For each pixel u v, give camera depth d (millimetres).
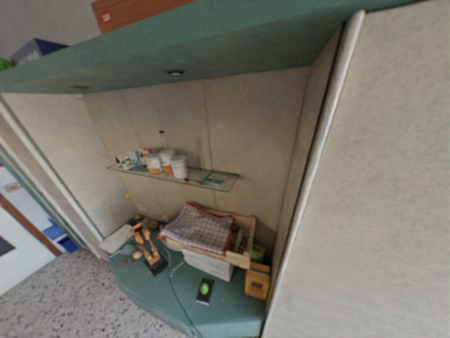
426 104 221
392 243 343
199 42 278
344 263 425
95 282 1685
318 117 296
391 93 229
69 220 1559
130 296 1054
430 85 211
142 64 404
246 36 263
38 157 970
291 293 606
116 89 938
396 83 223
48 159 1012
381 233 342
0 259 1569
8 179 1542
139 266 1168
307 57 425
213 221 984
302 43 312
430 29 189
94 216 1329
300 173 404
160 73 532
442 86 207
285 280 579
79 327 1344
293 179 537
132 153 1071
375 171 287
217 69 518
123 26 316
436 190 265
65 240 2034
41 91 838
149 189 1391
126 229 1520
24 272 1744
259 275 859
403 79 218
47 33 977
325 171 323
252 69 551
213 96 732
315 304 578
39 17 939
